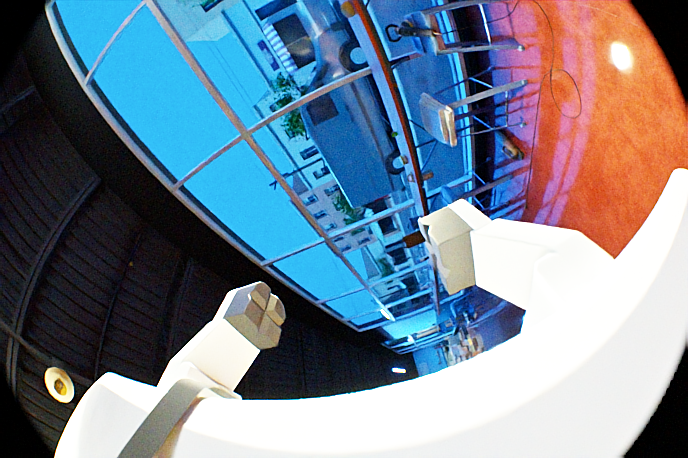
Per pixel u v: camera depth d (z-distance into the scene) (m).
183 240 2.540
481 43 1.130
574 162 0.922
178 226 2.359
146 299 1.835
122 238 1.806
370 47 1.174
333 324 5.339
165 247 2.431
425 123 1.567
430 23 0.843
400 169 6.803
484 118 1.884
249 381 2.680
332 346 5.836
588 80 0.485
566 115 0.817
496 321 3.626
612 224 0.673
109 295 1.406
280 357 3.691
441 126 1.314
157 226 2.290
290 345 4.173
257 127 1.754
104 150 1.408
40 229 0.725
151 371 1.438
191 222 2.355
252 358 0.062
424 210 2.277
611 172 0.593
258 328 0.061
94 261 1.351
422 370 10.406
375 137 5.910
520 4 0.568
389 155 6.371
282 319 0.073
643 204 0.364
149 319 1.784
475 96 1.190
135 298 1.721
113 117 1.284
